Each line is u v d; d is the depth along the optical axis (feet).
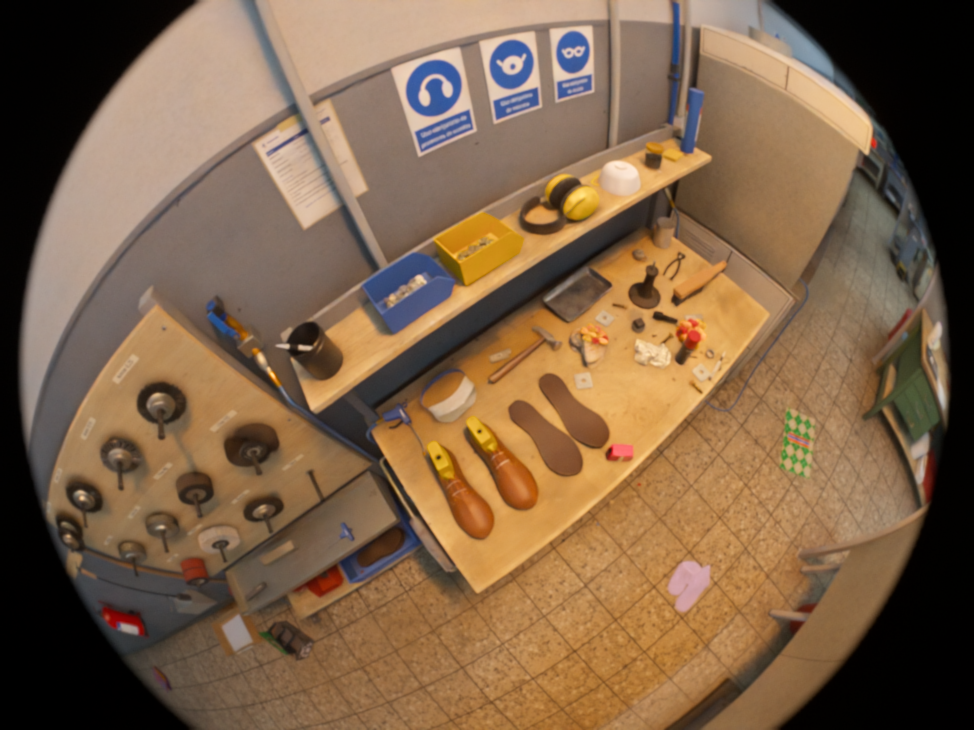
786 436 5.248
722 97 2.673
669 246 4.239
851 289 6.407
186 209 1.416
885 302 5.919
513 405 3.503
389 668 4.492
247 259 1.920
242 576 3.822
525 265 2.478
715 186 3.708
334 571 4.745
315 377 2.214
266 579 3.791
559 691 3.993
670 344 3.562
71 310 1.059
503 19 1.619
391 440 3.532
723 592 4.262
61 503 1.126
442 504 3.149
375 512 4.130
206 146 1.257
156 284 1.540
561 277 4.421
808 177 2.379
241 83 1.129
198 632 4.753
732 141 3.015
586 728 3.505
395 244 2.621
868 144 1.226
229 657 4.496
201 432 2.147
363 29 1.285
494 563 2.823
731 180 3.423
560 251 4.007
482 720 3.854
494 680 4.247
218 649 4.575
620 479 3.004
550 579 4.998
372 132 1.857
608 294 3.989
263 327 2.345
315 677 4.395
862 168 9.376
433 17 1.418
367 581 4.837
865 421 4.789
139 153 0.955
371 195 2.194
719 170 3.484
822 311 6.306
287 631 4.883
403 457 3.427
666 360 3.474
